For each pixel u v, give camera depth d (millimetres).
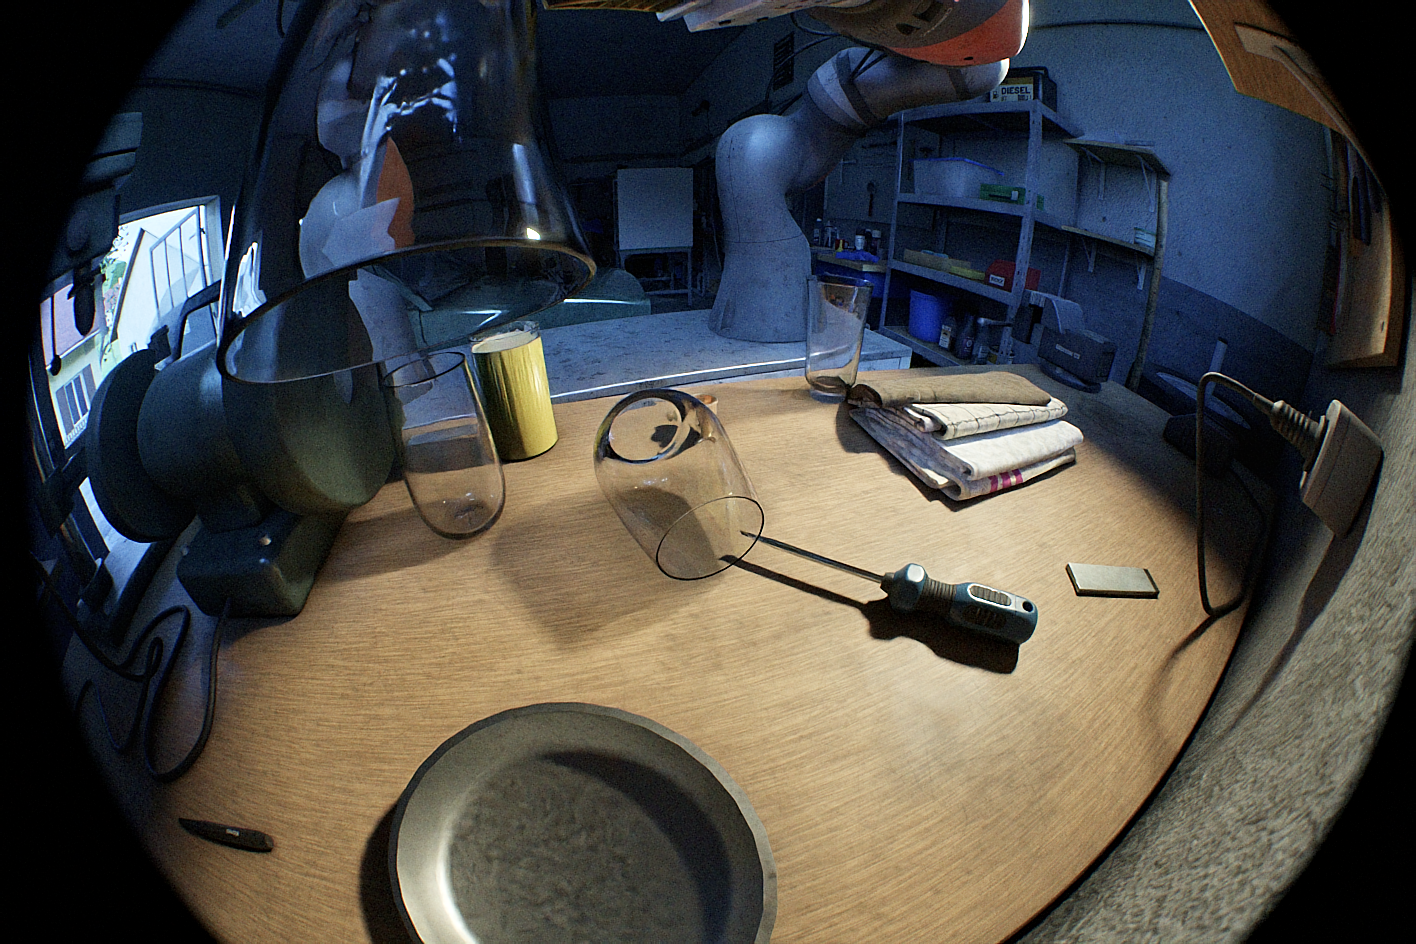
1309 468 91
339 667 180
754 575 283
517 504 339
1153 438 490
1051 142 1258
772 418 483
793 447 429
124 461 91
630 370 652
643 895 109
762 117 610
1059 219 1275
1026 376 677
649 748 161
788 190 708
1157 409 611
